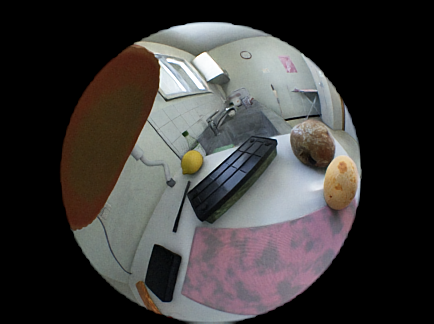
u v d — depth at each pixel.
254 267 0.058
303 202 0.076
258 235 0.086
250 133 0.800
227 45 0.582
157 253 0.111
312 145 0.074
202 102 0.715
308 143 0.080
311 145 0.076
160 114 0.360
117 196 0.192
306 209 0.068
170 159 0.402
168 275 0.070
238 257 0.077
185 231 0.148
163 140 0.379
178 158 0.441
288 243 0.057
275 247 0.064
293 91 0.903
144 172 0.293
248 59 0.814
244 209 0.125
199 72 0.796
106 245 0.091
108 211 0.141
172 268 0.083
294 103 1.194
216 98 1.062
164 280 0.062
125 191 0.221
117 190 0.196
